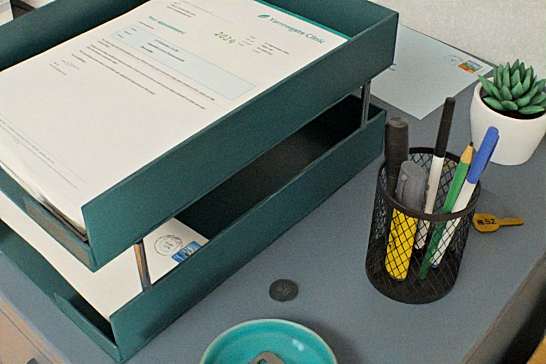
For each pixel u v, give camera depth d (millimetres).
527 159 696
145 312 501
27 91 554
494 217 632
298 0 665
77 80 569
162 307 516
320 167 611
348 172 659
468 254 600
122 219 435
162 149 500
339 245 606
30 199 456
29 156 487
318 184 623
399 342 528
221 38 620
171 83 566
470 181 517
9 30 584
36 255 582
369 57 590
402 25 909
